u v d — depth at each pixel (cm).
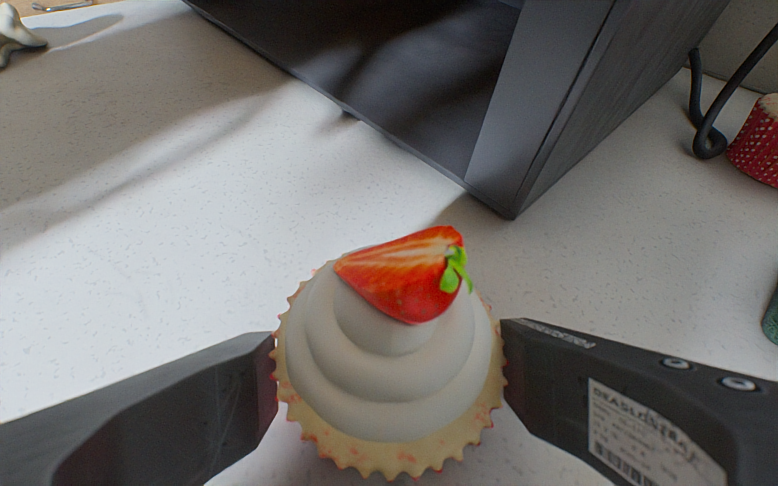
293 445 11.5
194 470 7.4
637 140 25.6
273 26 30.7
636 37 13.4
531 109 14.5
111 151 20.0
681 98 30.8
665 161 24.2
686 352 14.9
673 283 17.3
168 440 6.9
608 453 7.2
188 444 7.3
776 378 14.5
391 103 23.9
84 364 12.6
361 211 18.6
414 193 19.9
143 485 6.3
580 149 19.6
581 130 16.6
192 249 16.1
